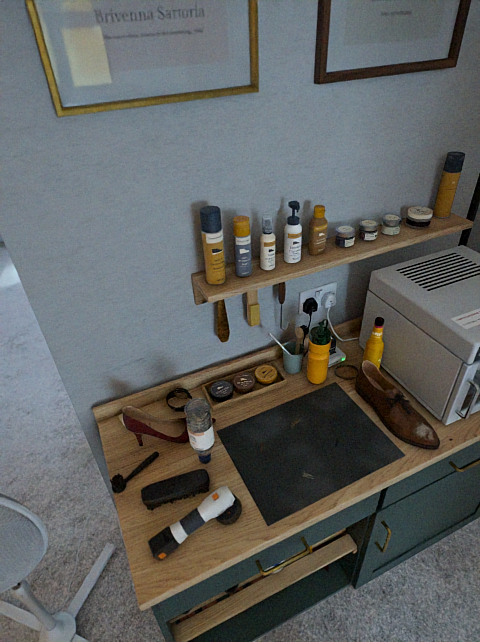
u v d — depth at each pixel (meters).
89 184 0.925
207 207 1.014
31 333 2.962
